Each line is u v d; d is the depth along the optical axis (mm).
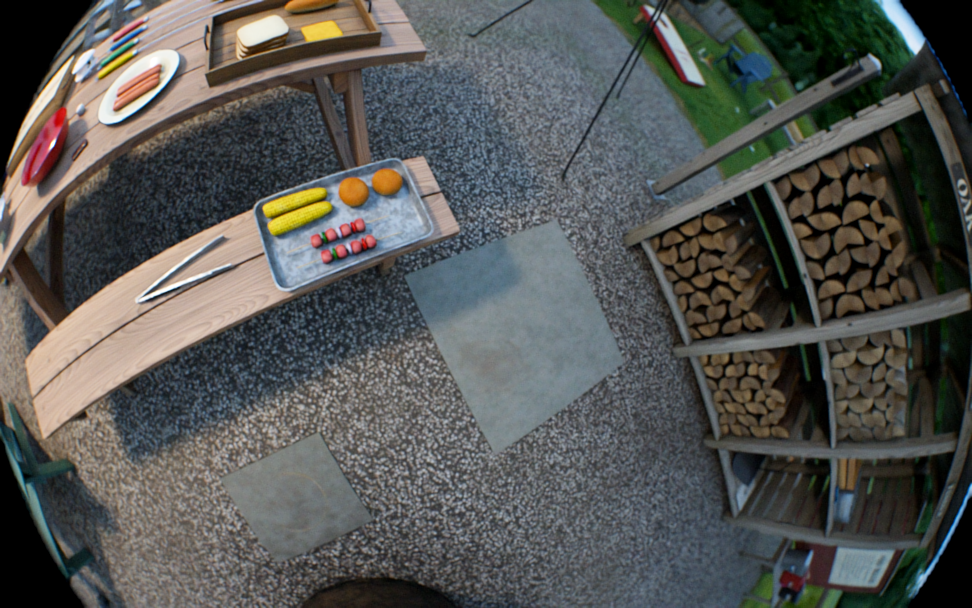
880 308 835
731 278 1359
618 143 2014
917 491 575
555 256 1581
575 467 1416
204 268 628
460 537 1152
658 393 1708
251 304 670
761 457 1752
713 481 1818
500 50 1786
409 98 1445
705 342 1603
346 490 1027
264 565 818
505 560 1197
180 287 590
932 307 452
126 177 800
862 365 858
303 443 1005
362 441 1098
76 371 386
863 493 1038
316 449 1019
